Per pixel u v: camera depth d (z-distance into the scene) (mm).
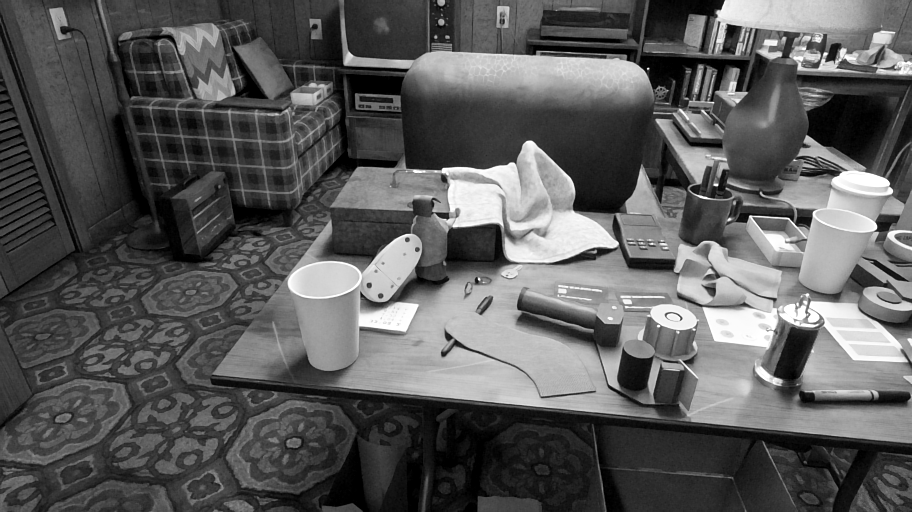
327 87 3259
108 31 2200
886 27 3093
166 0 2919
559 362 752
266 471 1493
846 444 653
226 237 2648
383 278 840
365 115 3175
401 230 967
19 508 1377
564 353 768
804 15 1101
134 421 1633
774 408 690
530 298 820
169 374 1812
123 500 1405
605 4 3191
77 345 1926
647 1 2898
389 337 793
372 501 1295
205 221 2423
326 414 1678
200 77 2702
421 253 885
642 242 1017
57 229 2358
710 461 1217
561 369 739
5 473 1465
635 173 1246
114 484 1445
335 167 3503
